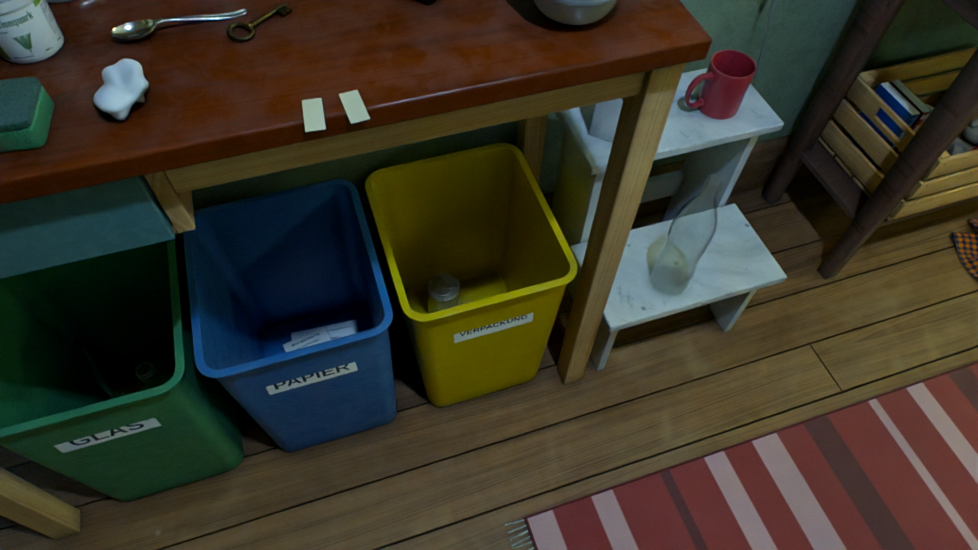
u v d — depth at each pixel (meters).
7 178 0.577
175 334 1.022
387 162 1.305
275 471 1.333
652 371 1.482
